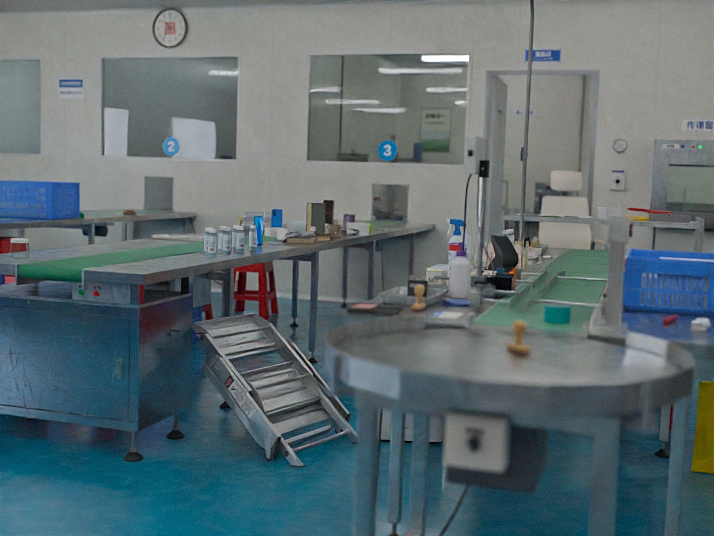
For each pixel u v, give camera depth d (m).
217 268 4.022
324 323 7.117
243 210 8.647
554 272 3.997
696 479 3.609
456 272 3.008
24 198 6.723
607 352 2.184
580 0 7.533
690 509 3.270
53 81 9.176
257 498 3.237
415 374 1.716
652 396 1.710
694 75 7.312
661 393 1.744
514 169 12.328
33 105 12.186
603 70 7.525
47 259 3.858
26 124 12.074
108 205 9.102
